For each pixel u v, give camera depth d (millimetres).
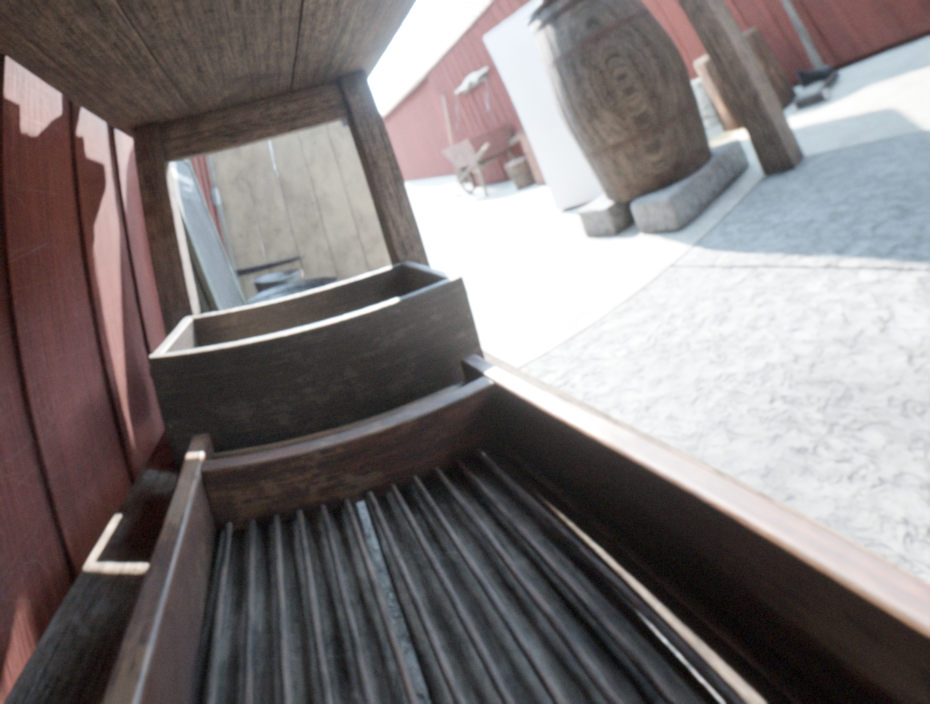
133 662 58
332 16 523
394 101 12338
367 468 219
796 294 230
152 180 710
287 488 215
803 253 277
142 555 169
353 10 521
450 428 227
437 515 154
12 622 102
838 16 677
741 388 187
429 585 103
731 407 177
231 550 171
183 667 69
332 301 550
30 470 221
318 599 113
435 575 108
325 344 366
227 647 86
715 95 1153
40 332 347
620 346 431
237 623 103
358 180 2199
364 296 547
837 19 684
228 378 356
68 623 99
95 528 239
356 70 763
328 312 542
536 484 147
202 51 529
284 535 181
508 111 3789
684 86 838
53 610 132
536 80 1814
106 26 419
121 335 530
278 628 93
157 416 517
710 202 680
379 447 228
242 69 618
